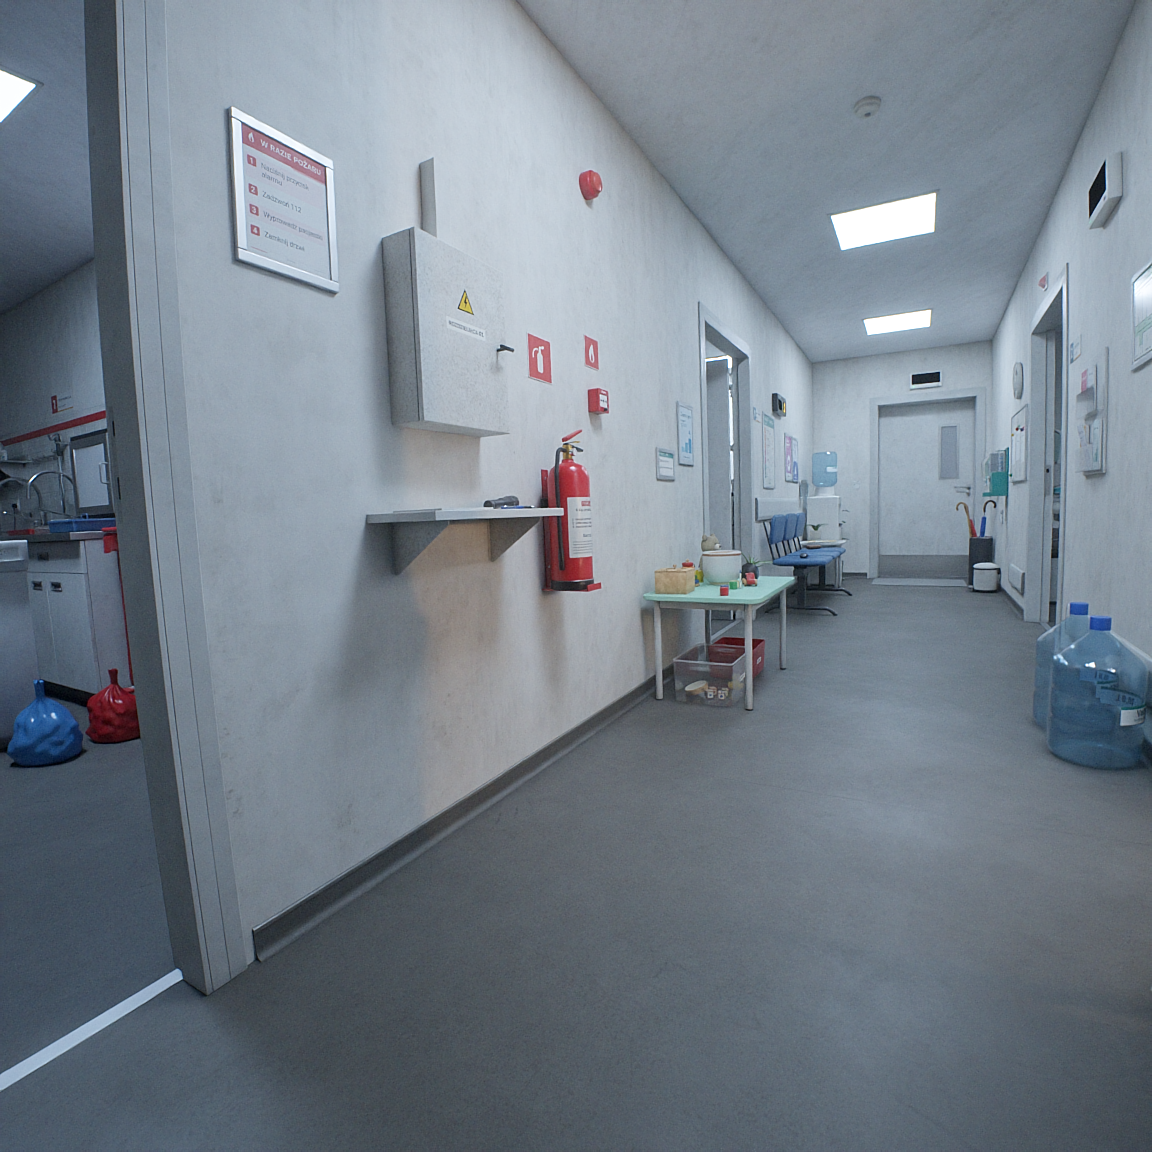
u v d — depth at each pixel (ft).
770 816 5.726
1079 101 8.155
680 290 10.951
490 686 6.259
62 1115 2.840
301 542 4.315
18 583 8.102
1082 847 4.868
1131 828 5.088
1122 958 3.618
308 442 4.349
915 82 7.852
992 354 21.079
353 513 4.714
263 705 4.072
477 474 6.026
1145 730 6.519
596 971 3.836
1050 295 11.363
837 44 7.168
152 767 3.664
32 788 6.811
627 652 9.161
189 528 3.593
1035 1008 3.310
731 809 5.901
